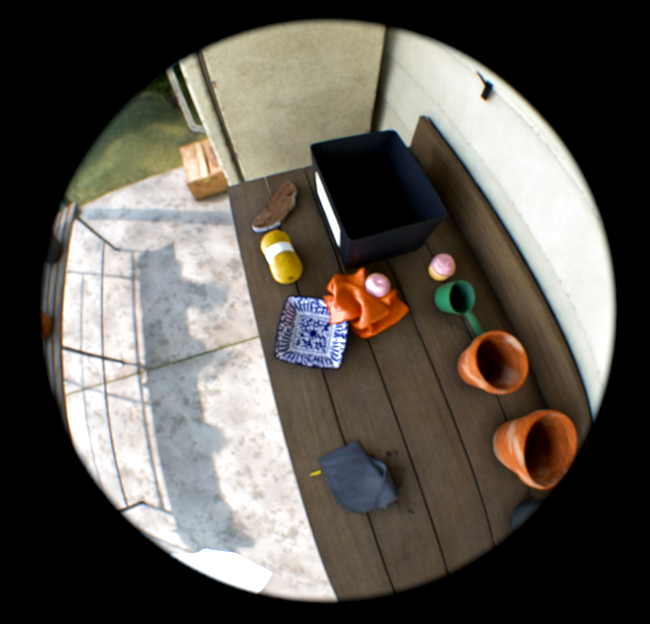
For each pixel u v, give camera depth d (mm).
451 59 513
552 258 465
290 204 685
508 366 503
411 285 628
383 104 904
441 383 554
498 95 447
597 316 392
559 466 401
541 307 498
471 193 602
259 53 590
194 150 1678
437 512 469
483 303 615
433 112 669
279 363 564
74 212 1208
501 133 485
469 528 455
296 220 686
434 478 491
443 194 710
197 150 1667
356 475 486
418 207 619
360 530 459
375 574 428
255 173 984
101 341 1283
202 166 1635
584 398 434
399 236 544
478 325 559
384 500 460
